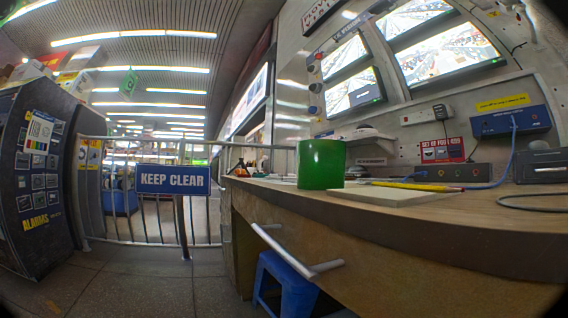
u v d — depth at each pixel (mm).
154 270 752
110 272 568
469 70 289
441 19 282
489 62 214
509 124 211
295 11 1659
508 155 255
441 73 383
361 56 712
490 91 278
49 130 509
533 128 146
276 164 1874
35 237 296
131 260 793
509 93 218
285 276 407
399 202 108
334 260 124
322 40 1156
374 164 760
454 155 429
